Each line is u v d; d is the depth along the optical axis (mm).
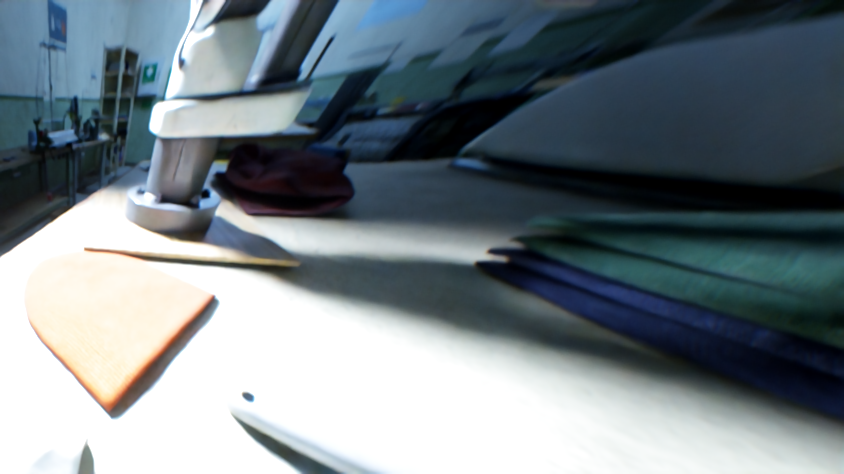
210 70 300
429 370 212
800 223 255
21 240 2362
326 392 194
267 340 233
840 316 206
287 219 467
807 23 458
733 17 2795
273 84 339
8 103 2347
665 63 500
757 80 424
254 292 292
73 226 473
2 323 260
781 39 449
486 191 514
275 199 542
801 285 213
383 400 191
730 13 2790
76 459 146
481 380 207
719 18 2805
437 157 3482
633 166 439
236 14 290
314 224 443
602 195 462
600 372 217
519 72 2873
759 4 2745
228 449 162
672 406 201
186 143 348
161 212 386
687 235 252
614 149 460
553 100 560
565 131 513
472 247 359
